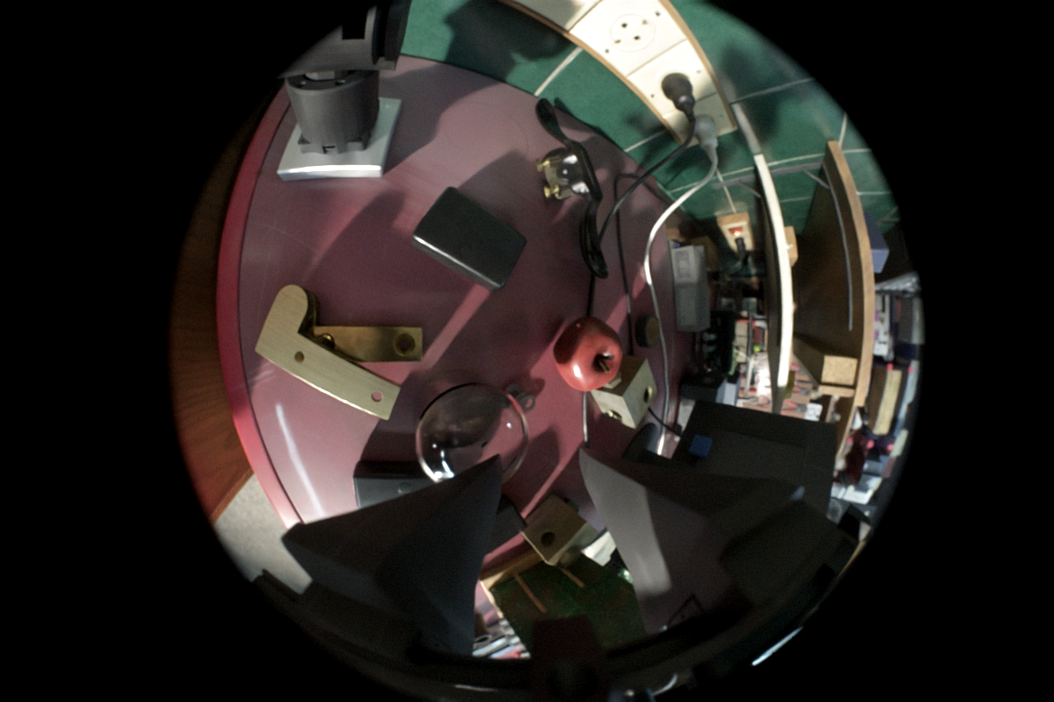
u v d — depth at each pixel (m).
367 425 0.124
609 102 0.183
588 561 0.207
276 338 0.071
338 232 0.101
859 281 0.117
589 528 0.190
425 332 0.150
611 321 0.275
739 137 0.177
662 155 0.282
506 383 0.193
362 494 0.102
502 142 0.165
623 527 0.051
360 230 0.111
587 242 0.214
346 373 0.101
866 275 0.099
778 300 0.274
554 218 0.211
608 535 0.330
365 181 0.105
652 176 0.359
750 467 0.201
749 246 0.568
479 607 0.177
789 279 0.217
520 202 0.186
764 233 0.464
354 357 0.113
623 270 0.281
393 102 0.088
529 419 0.210
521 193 0.185
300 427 0.092
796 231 0.394
